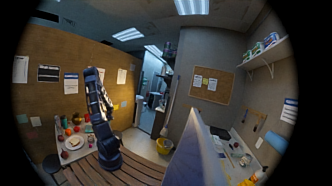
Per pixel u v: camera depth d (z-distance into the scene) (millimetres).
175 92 1477
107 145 356
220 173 54
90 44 839
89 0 658
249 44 684
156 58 4391
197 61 1304
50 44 375
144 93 4173
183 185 106
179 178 152
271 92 309
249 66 651
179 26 1438
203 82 1257
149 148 1511
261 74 481
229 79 1018
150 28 1740
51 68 469
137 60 1808
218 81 1122
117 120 1658
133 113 2141
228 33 935
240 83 920
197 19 1056
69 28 1358
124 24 1622
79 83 851
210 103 1209
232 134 854
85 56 835
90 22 1361
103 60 1106
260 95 481
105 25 1615
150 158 1240
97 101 439
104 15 1194
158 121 1751
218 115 1127
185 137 337
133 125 2240
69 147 401
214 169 63
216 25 996
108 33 2099
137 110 2174
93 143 608
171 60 1801
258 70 539
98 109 436
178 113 1505
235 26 762
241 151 478
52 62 464
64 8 561
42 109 400
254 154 286
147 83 4203
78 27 1457
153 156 1302
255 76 606
